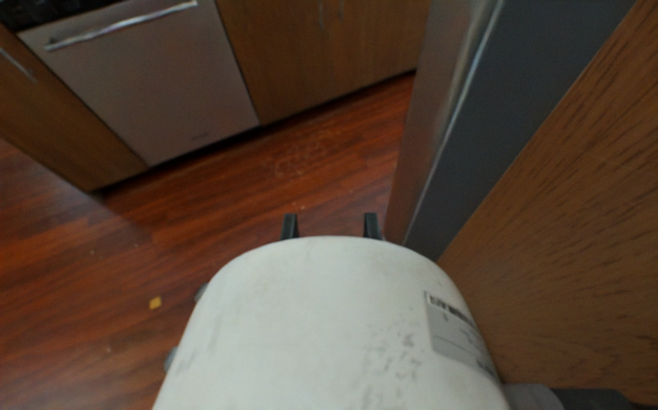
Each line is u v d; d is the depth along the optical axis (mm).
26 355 1202
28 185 1638
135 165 1447
